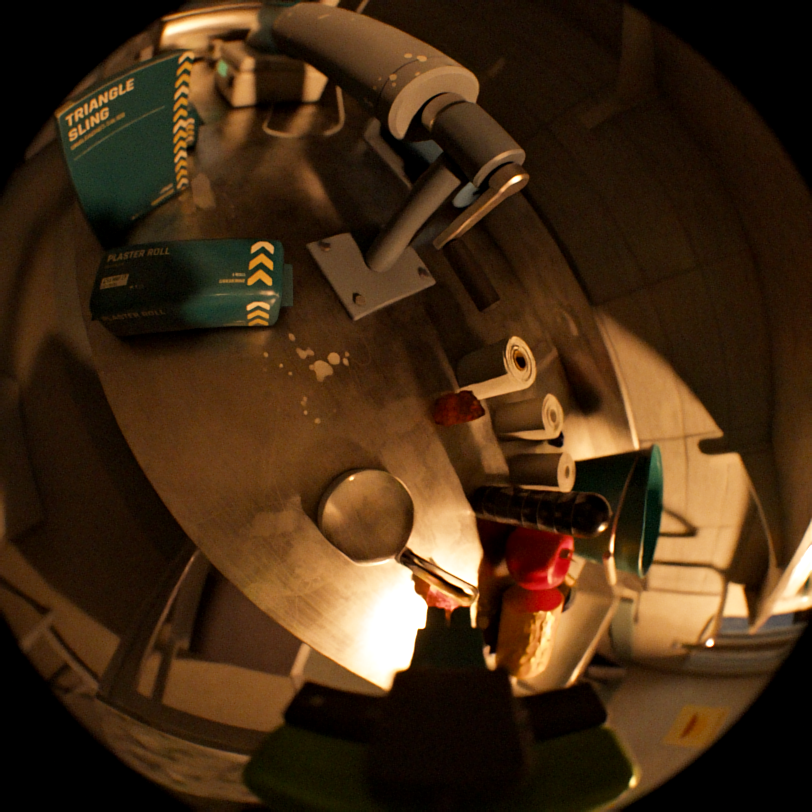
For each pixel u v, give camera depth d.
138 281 0.109
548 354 0.440
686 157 0.117
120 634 0.402
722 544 0.296
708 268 0.190
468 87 0.102
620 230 0.272
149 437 0.147
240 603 0.602
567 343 0.435
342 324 0.249
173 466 0.155
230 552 0.166
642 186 0.201
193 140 0.155
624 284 0.315
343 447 0.231
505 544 0.317
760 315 0.141
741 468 0.239
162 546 0.666
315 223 0.247
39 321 0.377
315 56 0.091
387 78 0.092
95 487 0.544
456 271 0.203
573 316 0.398
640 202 0.220
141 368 0.149
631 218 0.246
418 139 0.154
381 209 0.298
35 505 0.286
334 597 0.201
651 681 0.588
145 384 0.150
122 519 0.592
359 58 0.084
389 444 0.255
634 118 0.133
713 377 0.254
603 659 0.770
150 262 0.114
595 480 0.328
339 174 0.273
